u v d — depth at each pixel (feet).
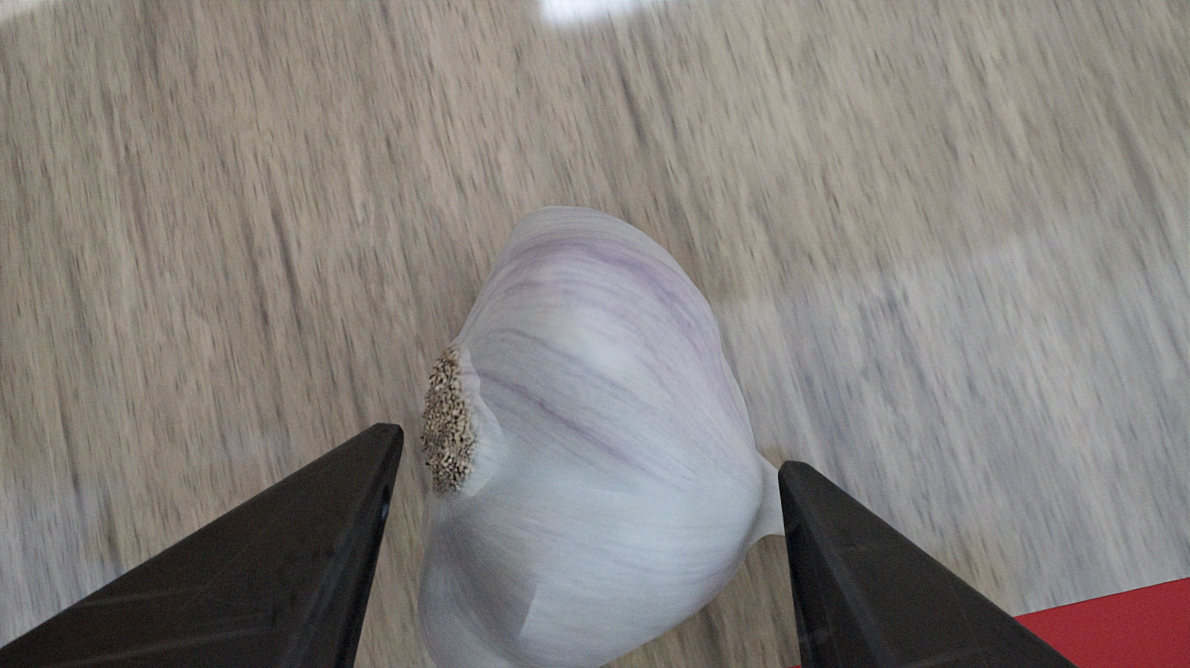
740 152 0.466
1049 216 0.430
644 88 0.481
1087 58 0.434
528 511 0.303
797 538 0.342
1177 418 0.408
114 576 0.515
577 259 0.303
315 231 0.513
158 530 0.513
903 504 0.429
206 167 0.534
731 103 0.470
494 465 0.317
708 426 0.314
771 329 0.452
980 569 0.418
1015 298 0.429
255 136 0.529
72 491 0.528
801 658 0.316
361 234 0.507
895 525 0.429
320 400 0.500
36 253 0.553
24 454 0.538
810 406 0.443
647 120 0.478
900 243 0.443
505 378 0.310
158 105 0.546
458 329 0.488
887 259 0.444
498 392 0.314
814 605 0.315
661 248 0.356
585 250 0.307
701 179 0.468
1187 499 0.404
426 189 0.501
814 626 0.312
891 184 0.447
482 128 0.498
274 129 0.527
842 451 0.438
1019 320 0.427
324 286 0.508
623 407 0.294
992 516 0.420
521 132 0.493
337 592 0.259
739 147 0.466
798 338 0.448
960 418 0.428
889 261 0.443
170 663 0.212
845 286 0.446
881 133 0.451
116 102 0.553
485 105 0.500
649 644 0.447
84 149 0.554
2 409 0.545
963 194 0.439
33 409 0.540
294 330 0.509
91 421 0.531
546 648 0.290
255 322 0.515
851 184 0.452
